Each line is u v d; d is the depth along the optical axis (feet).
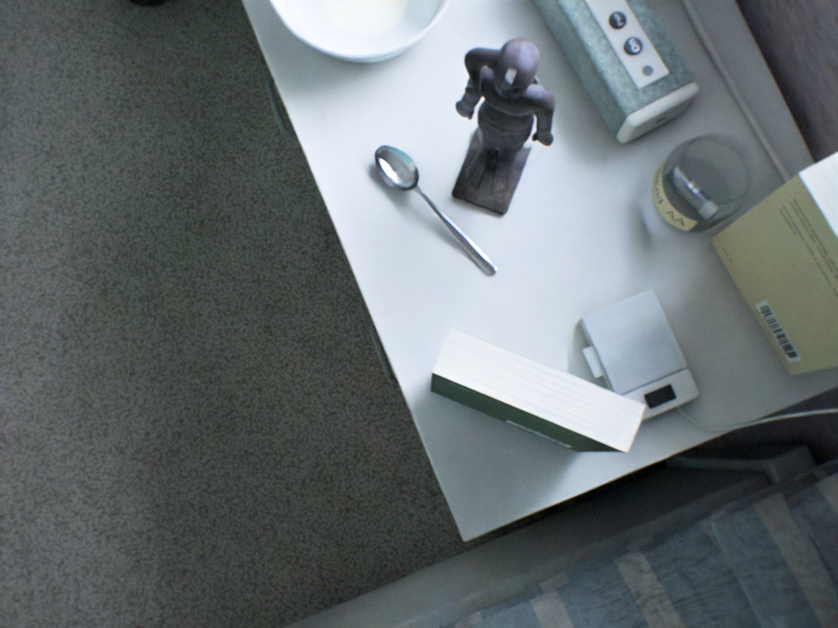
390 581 4.817
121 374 4.982
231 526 4.866
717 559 2.866
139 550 4.856
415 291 2.561
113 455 4.925
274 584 4.823
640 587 2.861
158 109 5.181
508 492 2.484
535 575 3.410
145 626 4.803
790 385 2.513
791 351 2.429
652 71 2.438
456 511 2.479
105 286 5.049
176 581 4.832
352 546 4.844
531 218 2.585
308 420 4.936
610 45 2.457
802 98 2.649
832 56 2.429
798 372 2.453
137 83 5.203
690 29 2.653
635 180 2.595
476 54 1.963
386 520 4.860
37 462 4.925
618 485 4.868
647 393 2.428
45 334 5.017
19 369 4.994
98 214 5.104
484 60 1.959
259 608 4.808
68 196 5.120
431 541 4.842
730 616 2.816
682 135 2.611
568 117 2.623
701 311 2.543
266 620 4.799
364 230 2.587
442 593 3.695
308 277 5.040
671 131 2.613
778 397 2.509
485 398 2.015
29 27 5.257
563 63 2.645
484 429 2.508
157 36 5.239
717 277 2.555
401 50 2.480
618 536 3.425
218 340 5.000
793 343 2.393
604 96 2.501
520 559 3.741
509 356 1.909
